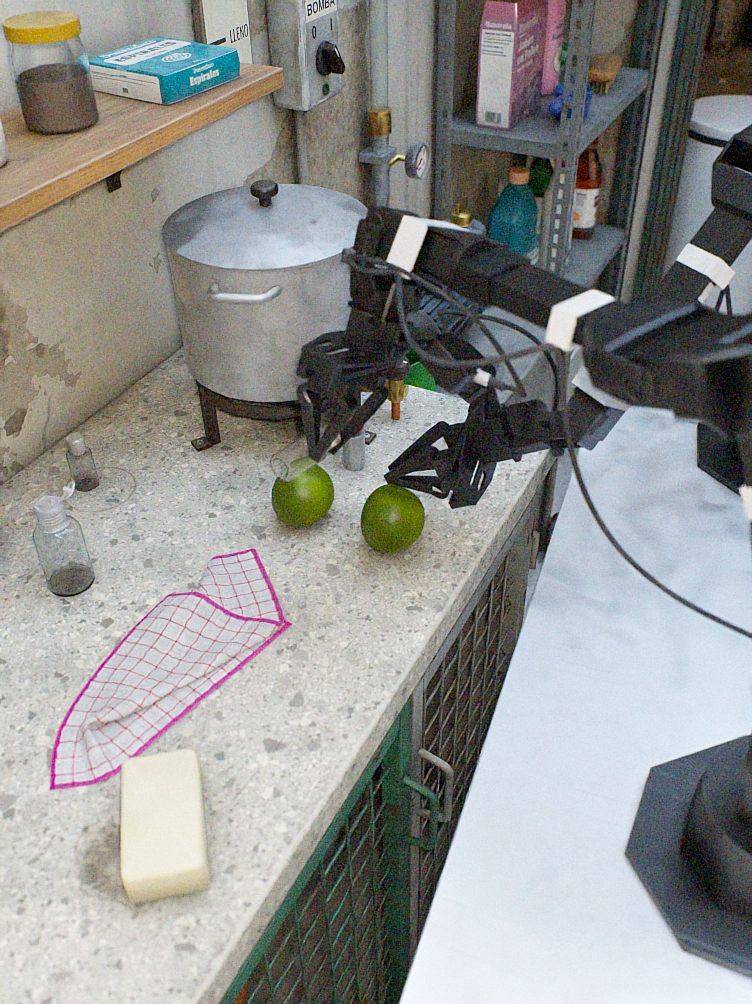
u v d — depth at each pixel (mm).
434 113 1975
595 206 2422
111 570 1040
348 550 1057
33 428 1193
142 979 698
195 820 754
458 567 1032
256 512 1111
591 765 827
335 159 1668
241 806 809
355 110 1681
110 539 1079
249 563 1042
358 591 1006
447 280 740
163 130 966
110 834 791
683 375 557
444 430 991
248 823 796
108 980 697
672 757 832
